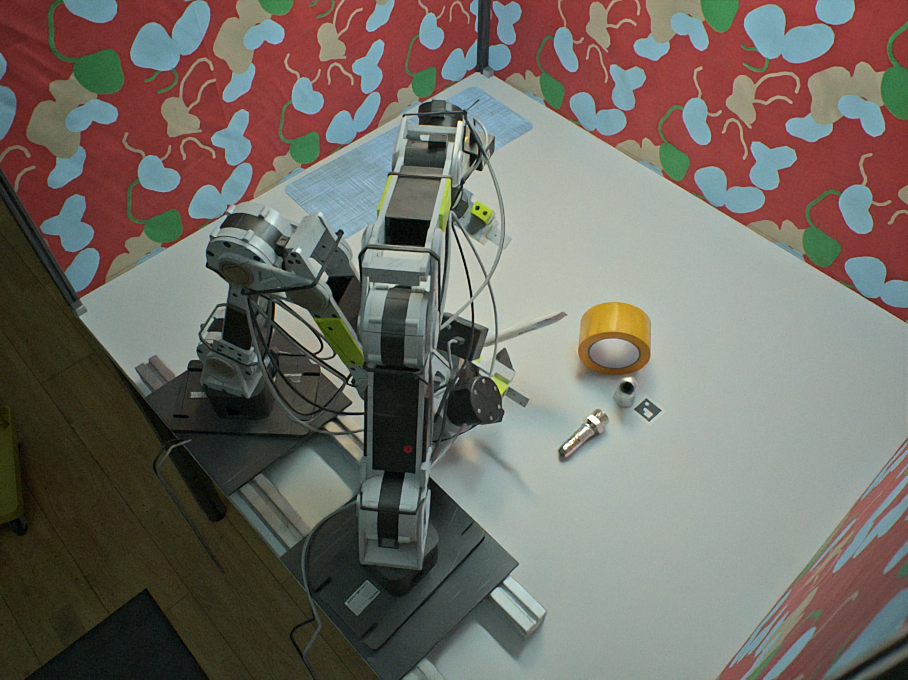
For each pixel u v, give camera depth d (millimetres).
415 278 756
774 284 1379
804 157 1292
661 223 1473
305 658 962
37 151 1149
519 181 1546
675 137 1473
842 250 1339
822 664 392
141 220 1358
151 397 1181
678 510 1116
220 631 1859
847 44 1134
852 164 1235
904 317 1323
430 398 870
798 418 1210
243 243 824
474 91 1726
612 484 1142
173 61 1220
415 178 885
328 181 1545
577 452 1174
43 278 2551
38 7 1032
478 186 1537
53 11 1048
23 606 1896
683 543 1086
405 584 959
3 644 1841
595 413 1180
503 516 1111
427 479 903
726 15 1252
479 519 1109
